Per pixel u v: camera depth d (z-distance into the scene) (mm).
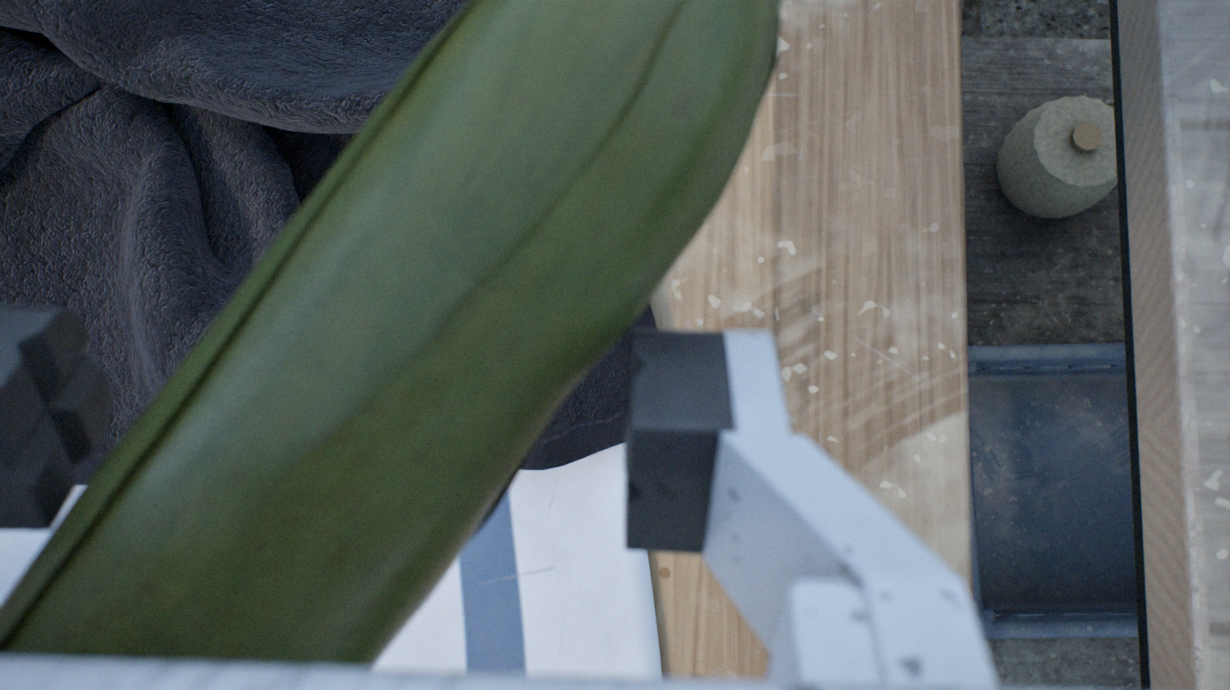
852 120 284
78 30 250
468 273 87
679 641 262
